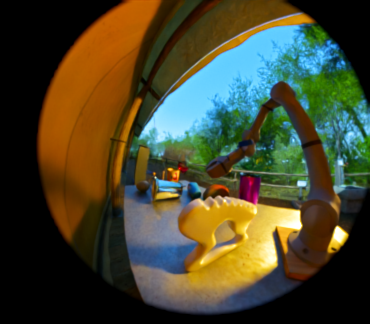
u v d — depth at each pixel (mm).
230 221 94
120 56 173
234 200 111
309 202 61
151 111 1658
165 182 286
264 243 90
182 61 617
